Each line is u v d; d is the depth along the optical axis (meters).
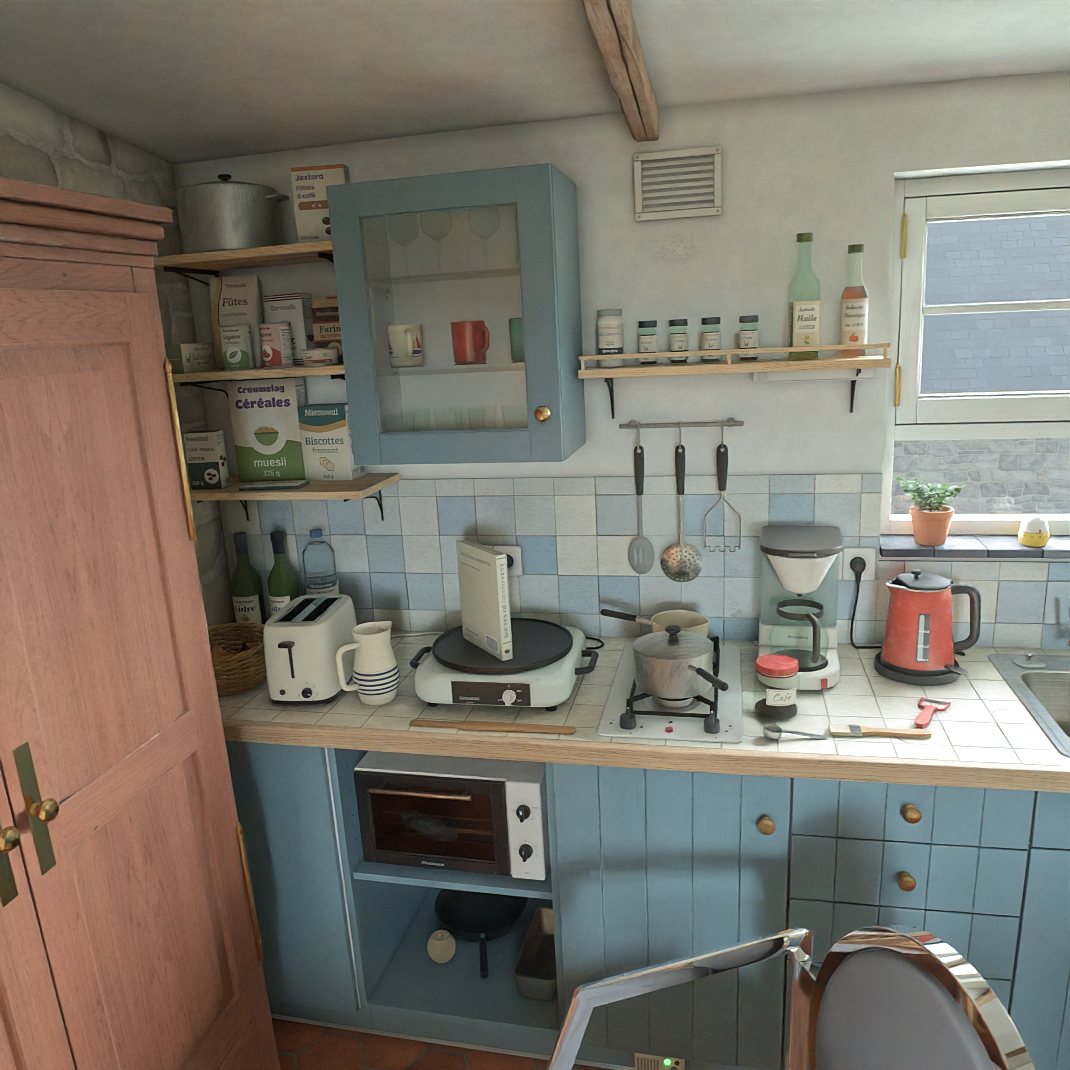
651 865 1.754
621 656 2.119
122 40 1.521
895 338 2.033
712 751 1.625
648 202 1.971
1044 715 1.680
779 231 1.932
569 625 2.277
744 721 1.740
